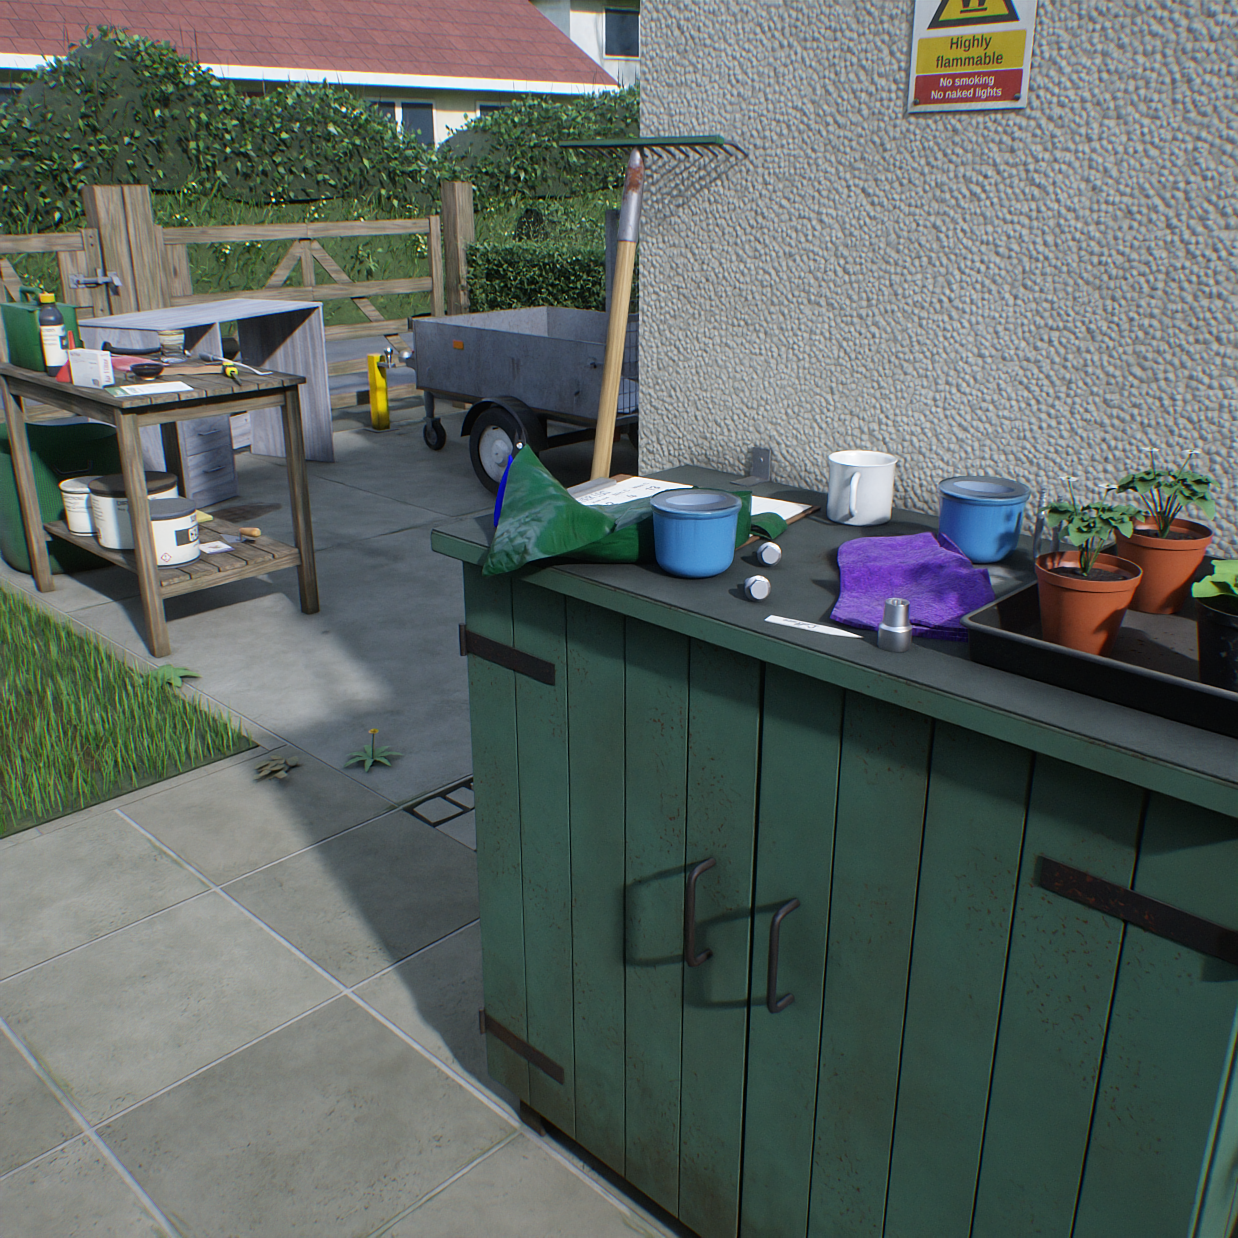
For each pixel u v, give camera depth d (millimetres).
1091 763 943
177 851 2517
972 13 1346
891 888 1156
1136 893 975
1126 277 1304
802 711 1179
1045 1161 1110
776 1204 1398
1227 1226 1136
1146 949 984
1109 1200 1071
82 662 3399
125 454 3307
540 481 1405
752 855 1280
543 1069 1676
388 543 4598
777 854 1253
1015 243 1380
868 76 1455
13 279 5198
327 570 4289
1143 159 1261
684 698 1291
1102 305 1329
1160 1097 1009
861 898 1186
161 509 3574
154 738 2952
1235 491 1281
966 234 1419
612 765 1405
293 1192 1674
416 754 2932
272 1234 1608
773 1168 1385
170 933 2246
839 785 1170
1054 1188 1111
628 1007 1503
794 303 1613
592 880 1489
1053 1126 1094
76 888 2387
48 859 2488
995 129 1363
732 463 1759
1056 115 1312
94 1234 1609
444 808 2686
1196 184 1232
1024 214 1364
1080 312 1348
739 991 1349
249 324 5811
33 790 2641
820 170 1534
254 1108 1825
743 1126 1413
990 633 1045
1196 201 1236
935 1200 1219
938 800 1092
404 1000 2062
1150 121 1247
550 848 1534
